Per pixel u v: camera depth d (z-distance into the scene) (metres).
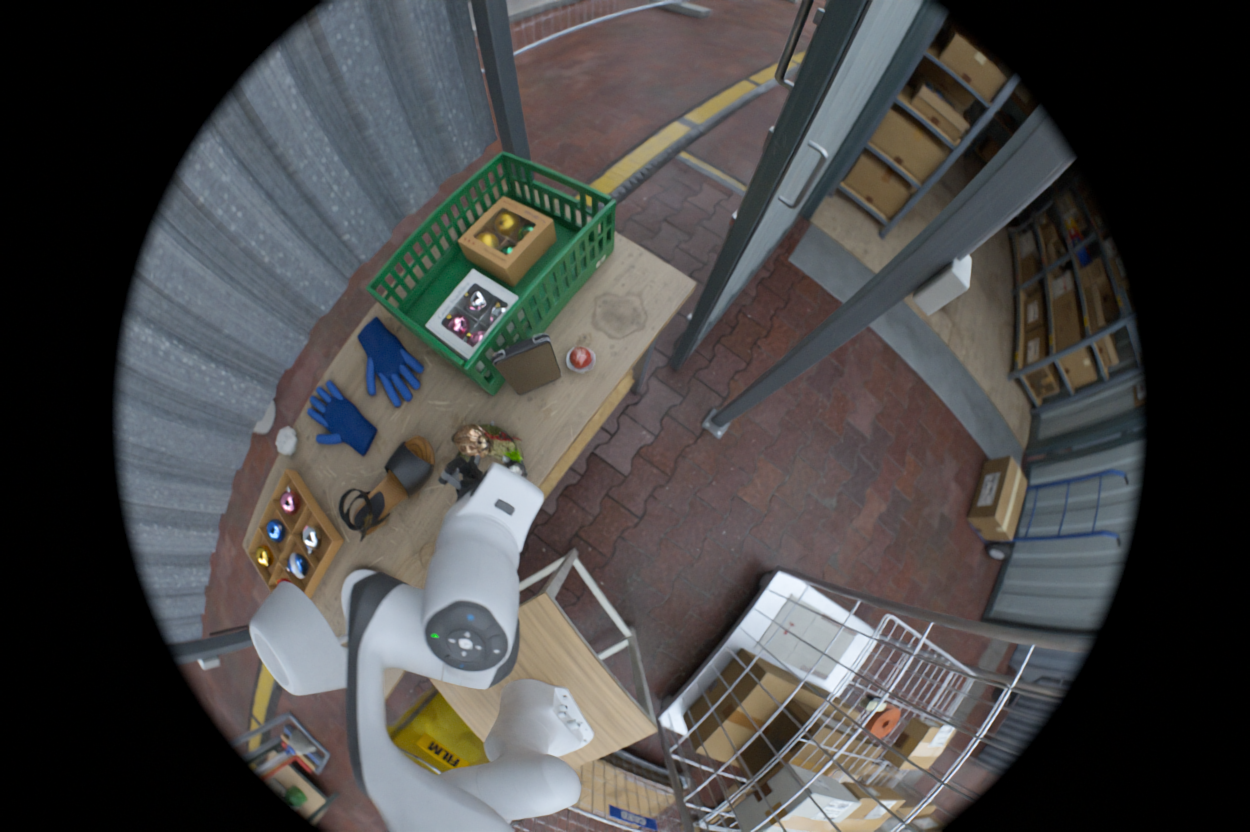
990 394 1.794
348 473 0.703
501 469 0.389
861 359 1.765
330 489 0.692
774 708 1.014
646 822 0.792
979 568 1.573
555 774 0.354
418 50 0.386
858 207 1.983
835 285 1.836
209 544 0.509
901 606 0.668
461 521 0.359
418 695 1.321
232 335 0.438
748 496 1.603
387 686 0.609
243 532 1.376
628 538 1.544
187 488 0.407
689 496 1.591
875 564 1.564
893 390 1.745
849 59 0.398
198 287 0.300
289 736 1.027
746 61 2.347
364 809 1.002
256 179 0.310
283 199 0.399
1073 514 1.059
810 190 1.474
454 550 0.310
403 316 0.595
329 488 0.692
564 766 0.380
